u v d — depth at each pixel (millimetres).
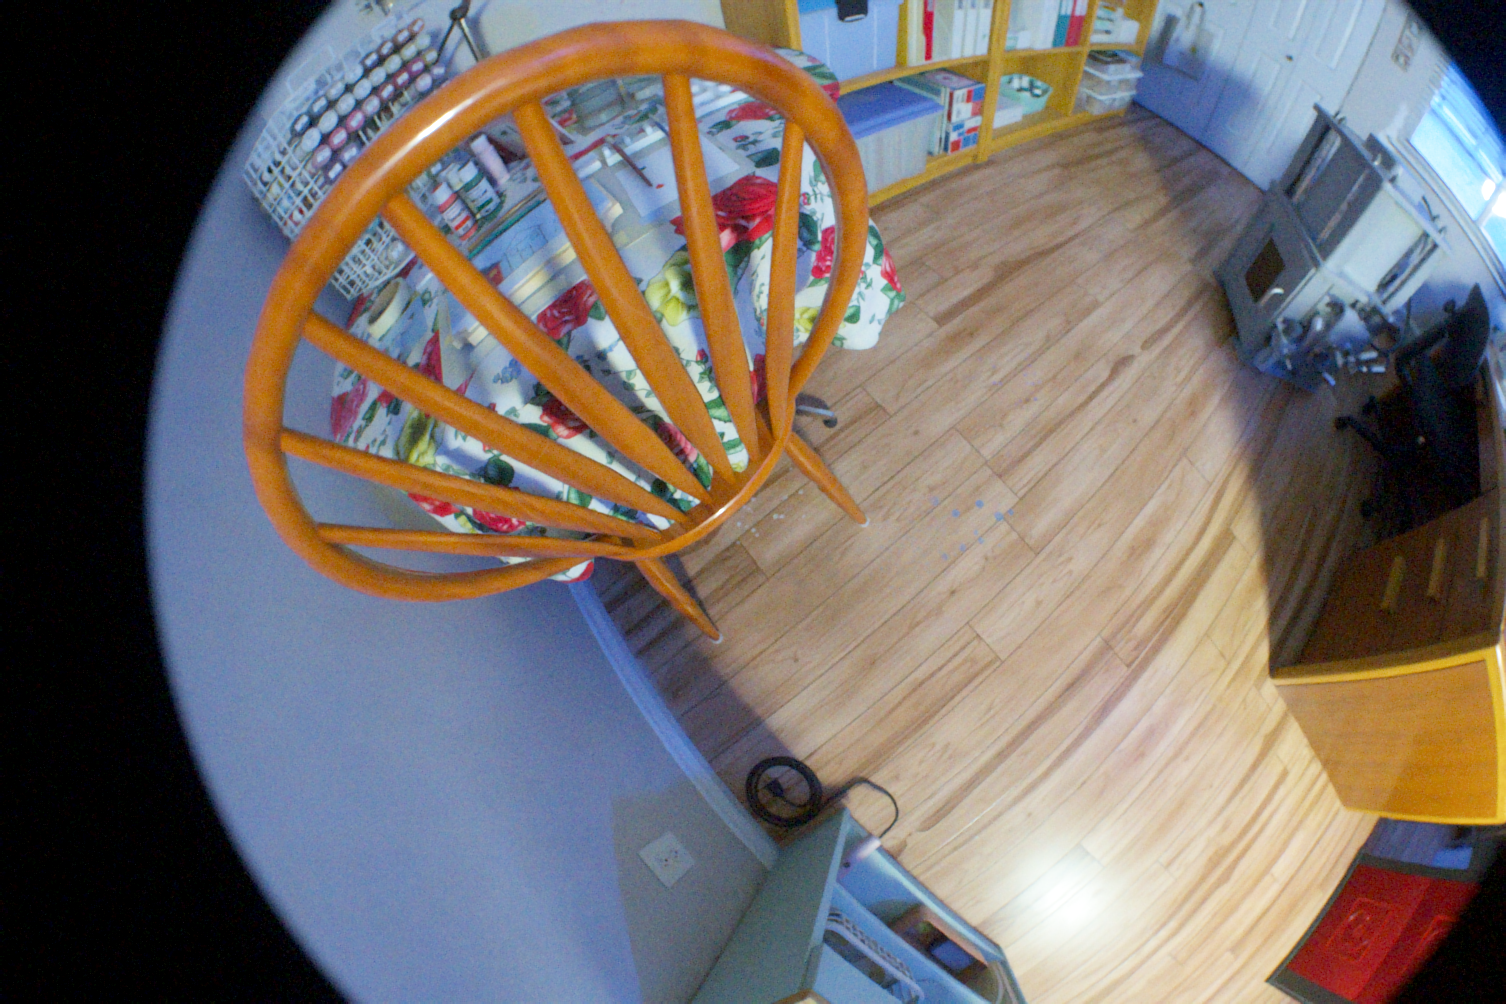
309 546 120
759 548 1039
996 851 801
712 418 471
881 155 1151
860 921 484
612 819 498
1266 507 1027
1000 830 819
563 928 262
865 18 769
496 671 503
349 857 103
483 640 518
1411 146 545
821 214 477
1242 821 748
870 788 864
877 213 1386
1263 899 632
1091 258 1315
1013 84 1455
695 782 789
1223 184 1561
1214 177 1576
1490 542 293
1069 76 1340
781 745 898
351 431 332
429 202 473
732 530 1054
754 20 704
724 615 992
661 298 347
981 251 1318
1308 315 892
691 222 213
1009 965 619
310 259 55
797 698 932
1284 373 1164
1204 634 931
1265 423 1113
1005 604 984
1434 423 628
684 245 366
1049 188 1444
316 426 311
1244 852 711
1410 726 411
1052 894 750
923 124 1147
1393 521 979
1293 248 836
